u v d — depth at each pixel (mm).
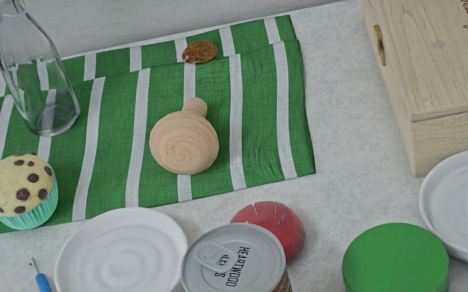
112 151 933
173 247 820
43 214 867
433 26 863
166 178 896
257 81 971
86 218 879
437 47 842
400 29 868
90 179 912
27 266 851
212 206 865
